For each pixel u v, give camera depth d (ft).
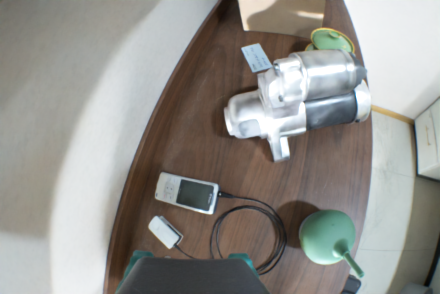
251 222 0.967
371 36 2.017
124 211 1.012
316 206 0.913
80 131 0.685
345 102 0.800
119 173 0.998
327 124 0.893
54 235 0.537
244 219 0.982
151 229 0.997
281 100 0.728
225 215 1.003
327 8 1.447
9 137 0.317
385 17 1.516
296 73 0.634
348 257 0.485
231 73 1.346
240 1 1.191
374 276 2.420
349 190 0.890
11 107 0.307
